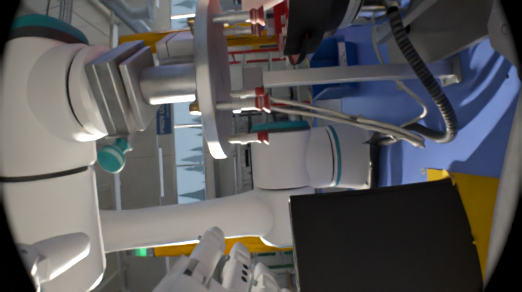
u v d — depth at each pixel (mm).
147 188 7059
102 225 621
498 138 285
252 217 699
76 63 218
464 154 355
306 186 725
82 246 92
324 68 361
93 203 274
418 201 364
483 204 312
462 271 306
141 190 7055
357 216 358
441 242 330
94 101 231
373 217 356
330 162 702
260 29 281
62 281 221
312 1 283
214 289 78
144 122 250
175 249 1292
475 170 332
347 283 313
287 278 3001
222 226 689
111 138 235
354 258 329
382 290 305
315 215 361
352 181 722
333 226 352
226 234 697
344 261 328
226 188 3797
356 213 360
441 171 412
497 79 280
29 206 207
